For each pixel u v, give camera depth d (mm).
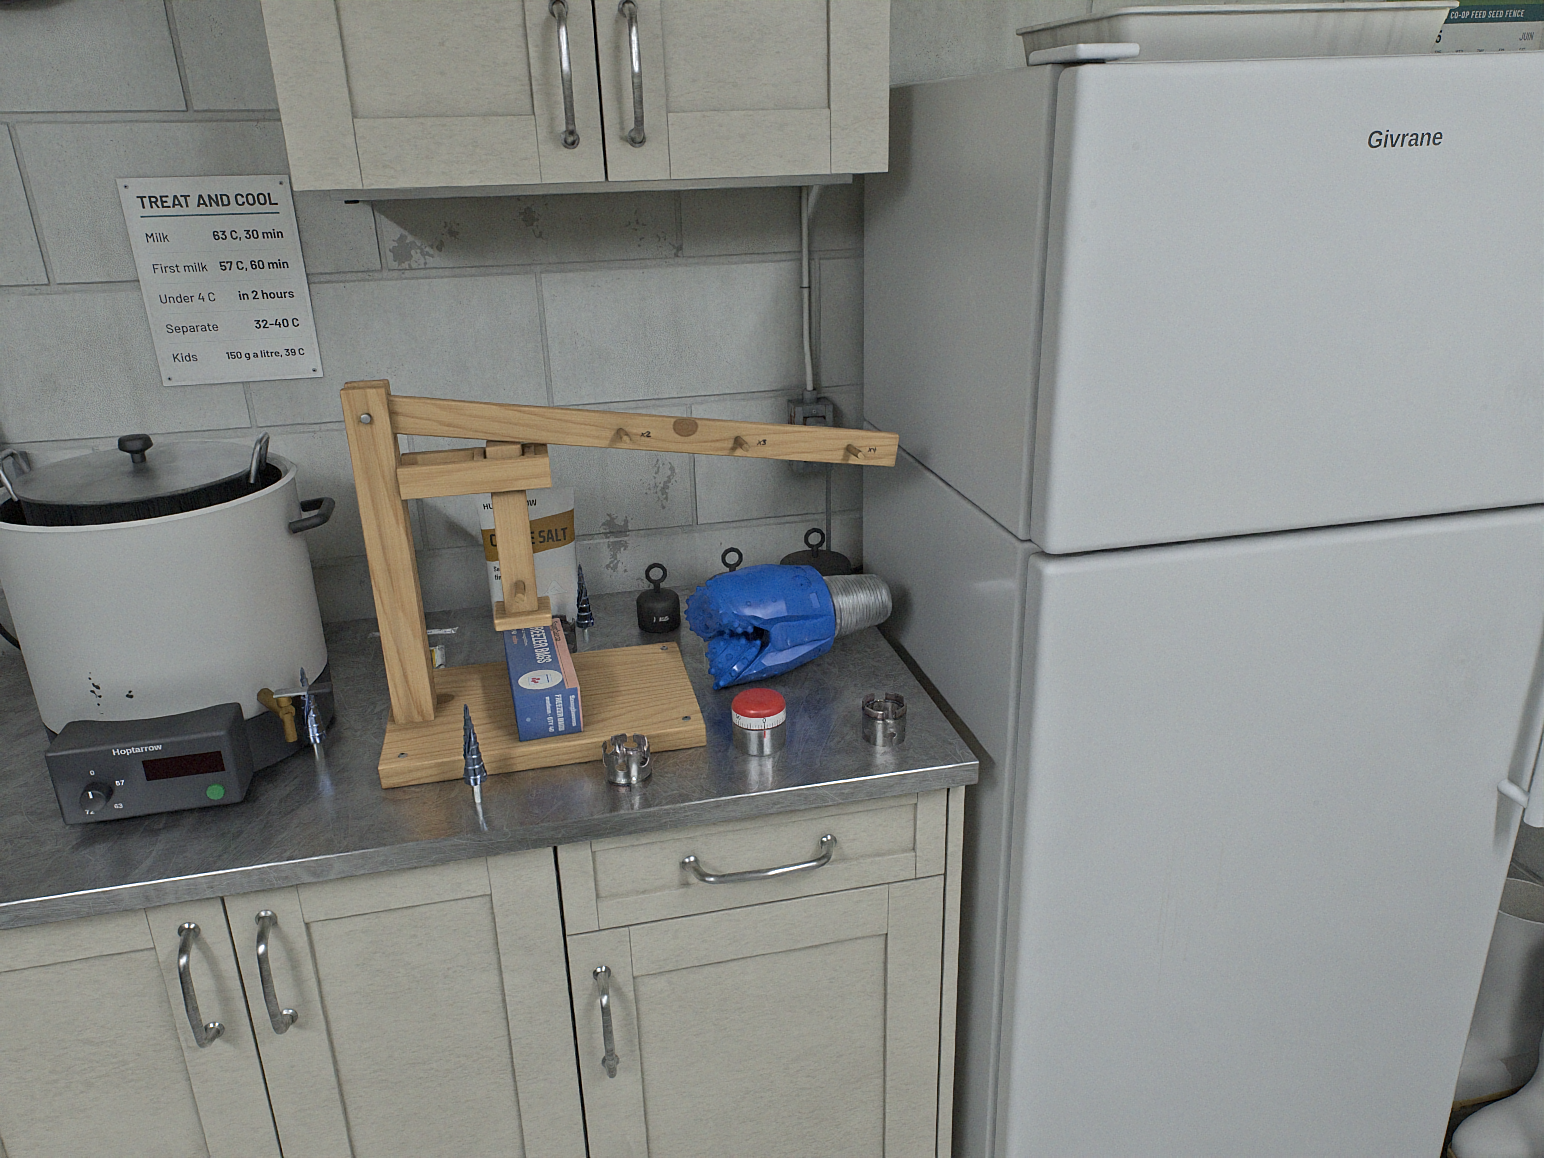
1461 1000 1513
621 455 1694
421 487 1223
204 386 1537
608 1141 1394
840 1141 1490
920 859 1349
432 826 1176
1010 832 1334
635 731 1294
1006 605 1253
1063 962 1337
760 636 1472
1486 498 1234
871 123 1313
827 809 1295
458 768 1255
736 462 1737
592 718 1325
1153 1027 1407
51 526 1167
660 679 1415
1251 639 1232
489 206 1536
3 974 1154
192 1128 1266
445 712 1348
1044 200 1078
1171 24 1171
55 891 1093
